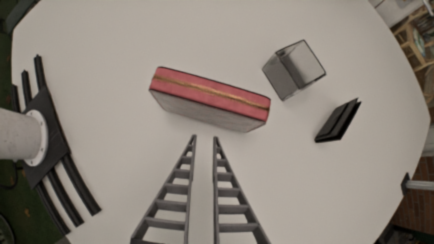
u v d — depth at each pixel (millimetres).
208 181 309
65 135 283
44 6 316
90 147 289
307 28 392
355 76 390
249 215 126
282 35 376
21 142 180
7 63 949
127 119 308
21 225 733
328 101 364
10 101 919
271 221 309
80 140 288
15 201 773
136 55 328
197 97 193
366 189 345
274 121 340
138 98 316
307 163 336
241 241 296
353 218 329
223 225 111
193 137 187
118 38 330
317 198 327
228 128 300
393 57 444
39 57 287
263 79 352
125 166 294
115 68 319
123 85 316
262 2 388
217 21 362
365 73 399
